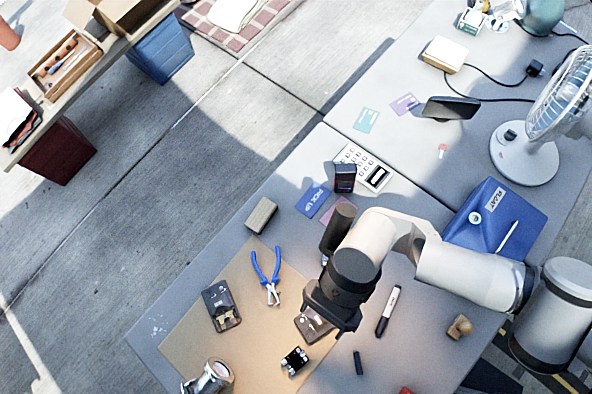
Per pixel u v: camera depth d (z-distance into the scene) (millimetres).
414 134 935
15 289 1813
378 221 473
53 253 1850
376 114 974
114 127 2073
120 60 2274
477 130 907
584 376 1190
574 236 1409
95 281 1743
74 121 2158
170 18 1826
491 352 1325
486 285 372
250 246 906
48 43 2523
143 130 2023
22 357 1664
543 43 965
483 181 789
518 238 709
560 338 303
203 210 1775
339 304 525
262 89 1974
